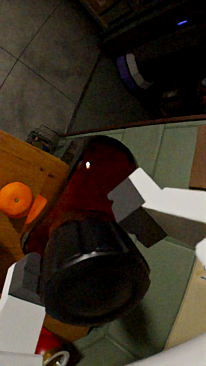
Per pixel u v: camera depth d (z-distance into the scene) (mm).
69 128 1366
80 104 1420
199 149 513
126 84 1767
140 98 2109
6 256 308
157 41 1306
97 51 1485
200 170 491
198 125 597
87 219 50
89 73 1451
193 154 574
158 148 683
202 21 1038
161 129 702
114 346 495
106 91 1639
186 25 1107
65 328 438
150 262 543
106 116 1678
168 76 2270
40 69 1110
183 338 385
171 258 505
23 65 1013
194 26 1057
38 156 346
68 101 1328
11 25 889
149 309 483
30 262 59
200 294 412
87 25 1349
